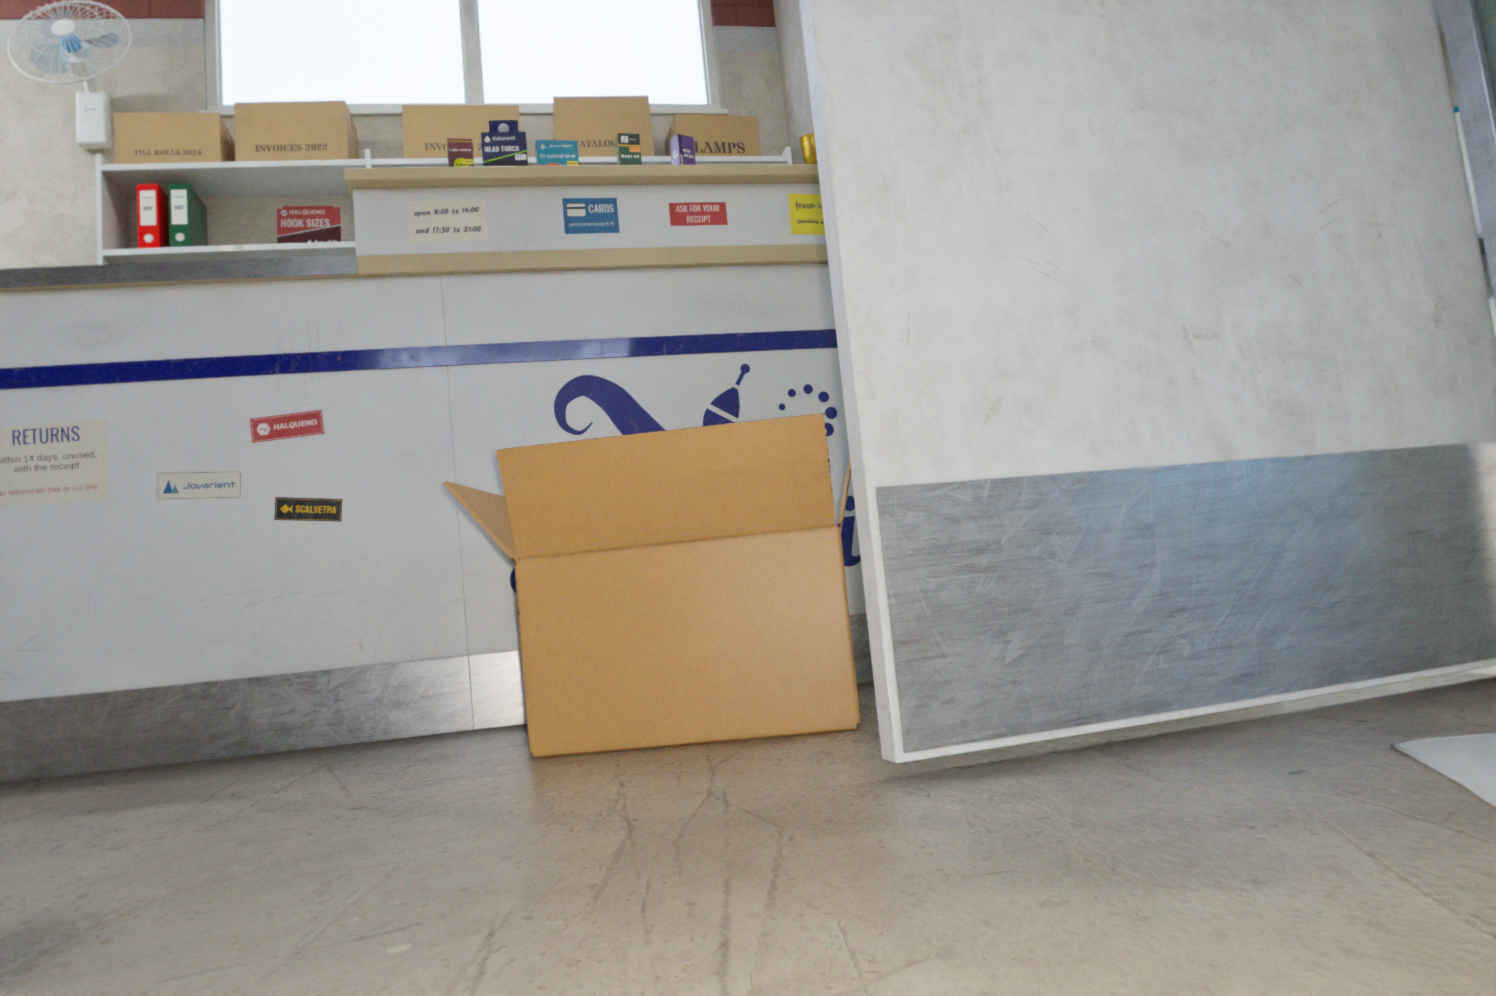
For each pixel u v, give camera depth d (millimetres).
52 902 842
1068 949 537
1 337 1822
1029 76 1174
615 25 4470
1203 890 606
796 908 657
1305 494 1203
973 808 886
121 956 676
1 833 1209
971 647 1073
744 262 2129
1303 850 660
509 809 1093
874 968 540
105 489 1833
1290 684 1168
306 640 1882
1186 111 1225
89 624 1804
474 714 1929
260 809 1234
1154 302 1181
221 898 814
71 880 921
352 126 3961
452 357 1994
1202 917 561
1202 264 1205
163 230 3696
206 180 3790
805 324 2164
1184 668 1135
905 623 1057
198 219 3788
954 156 1136
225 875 895
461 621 1947
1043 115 1172
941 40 1150
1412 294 1284
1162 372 1173
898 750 1042
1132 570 1132
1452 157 1331
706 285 2126
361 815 1135
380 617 1915
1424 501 1249
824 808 948
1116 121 1197
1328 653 1187
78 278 1838
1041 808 859
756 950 586
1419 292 1288
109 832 1159
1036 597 1098
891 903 647
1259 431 1199
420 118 3886
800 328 2160
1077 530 1120
